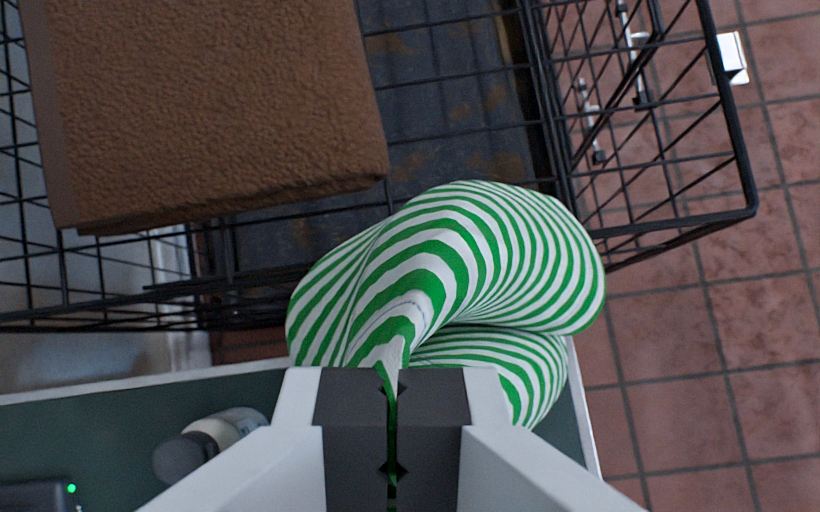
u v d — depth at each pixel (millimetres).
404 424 85
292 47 408
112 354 820
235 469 75
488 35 1061
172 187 405
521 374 233
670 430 1010
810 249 1025
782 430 996
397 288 144
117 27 418
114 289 854
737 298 1025
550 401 312
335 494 90
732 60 426
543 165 1059
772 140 1050
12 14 741
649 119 1071
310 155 401
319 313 265
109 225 418
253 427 408
